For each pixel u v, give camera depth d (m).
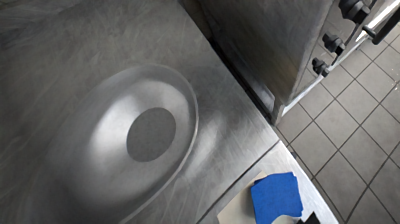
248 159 0.583
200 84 0.688
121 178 0.546
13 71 0.715
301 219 0.512
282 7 0.418
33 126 0.634
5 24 0.771
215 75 0.704
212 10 0.976
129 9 0.839
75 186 0.519
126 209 0.486
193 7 1.325
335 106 1.496
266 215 0.485
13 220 0.556
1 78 0.706
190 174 0.565
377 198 1.245
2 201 0.572
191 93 0.564
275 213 0.487
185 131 0.597
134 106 0.636
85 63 0.722
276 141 0.607
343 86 1.569
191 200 0.539
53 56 0.736
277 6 0.433
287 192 0.505
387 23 0.598
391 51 1.717
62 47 0.753
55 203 0.490
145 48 0.753
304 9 0.359
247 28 0.684
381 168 1.311
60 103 0.659
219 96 0.669
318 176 1.285
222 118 0.637
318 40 0.426
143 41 0.767
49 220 0.472
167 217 0.527
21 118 0.647
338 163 1.320
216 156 0.586
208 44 0.762
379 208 1.228
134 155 0.584
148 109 0.645
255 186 0.510
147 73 0.625
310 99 1.519
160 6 0.848
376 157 1.339
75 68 0.713
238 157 0.585
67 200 0.501
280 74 0.656
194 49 0.752
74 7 0.842
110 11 0.833
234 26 0.806
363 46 1.739
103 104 0.595
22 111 0.655
